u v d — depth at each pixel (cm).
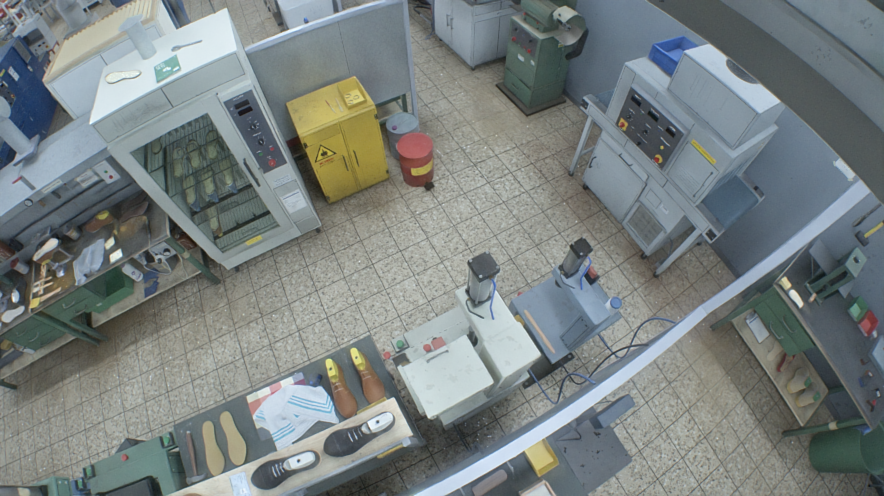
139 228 232.0
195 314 288.3
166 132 178.5
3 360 231.0
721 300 118.8
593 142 368.8
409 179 337.5
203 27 188.9
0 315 197.0
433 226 323.8
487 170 352.8
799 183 201.5
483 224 323.1
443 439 238.9
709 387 242.6
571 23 309.2
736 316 235.9
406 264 306.6
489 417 245.3
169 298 296.0
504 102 401.4
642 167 255.0
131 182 240.3
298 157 345.5
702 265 294.7
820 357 219.9
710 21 30.3
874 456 160.9
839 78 23.1
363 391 172.6
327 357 183.2
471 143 370.9
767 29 27.7
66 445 224.6
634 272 294.9
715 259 296.8
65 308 221.4
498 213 328.2
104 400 247.6
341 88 275.3
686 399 240.3
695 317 128.0
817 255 179.7
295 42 248.5
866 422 144.7
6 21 532.5
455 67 436.9
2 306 198.7
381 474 227.8
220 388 257.3
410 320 282.9
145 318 286.4
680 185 228.1
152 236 227.9
